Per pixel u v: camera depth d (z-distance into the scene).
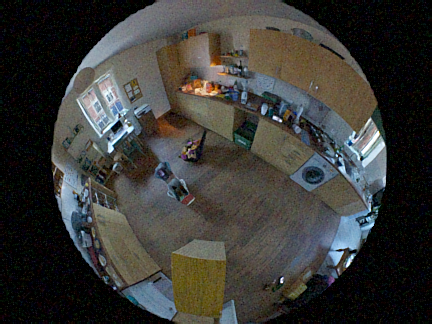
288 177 1.708
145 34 0.471
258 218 1.359
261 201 1.510
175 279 0.330
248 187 1.659
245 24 0.558
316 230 1.009
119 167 1.911
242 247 1.116
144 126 2.114
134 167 1.911
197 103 1.952
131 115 1.900
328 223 0.989
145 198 1.532
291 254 0.890
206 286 0.316
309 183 1.327
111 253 0.317
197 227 1.315
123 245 0.619
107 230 0.550
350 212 0.629
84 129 0.770
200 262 0.448
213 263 0.446
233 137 2.143
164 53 1.206
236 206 1.494
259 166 1.871
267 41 0.572
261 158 1.966
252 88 1.555
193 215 1.422
